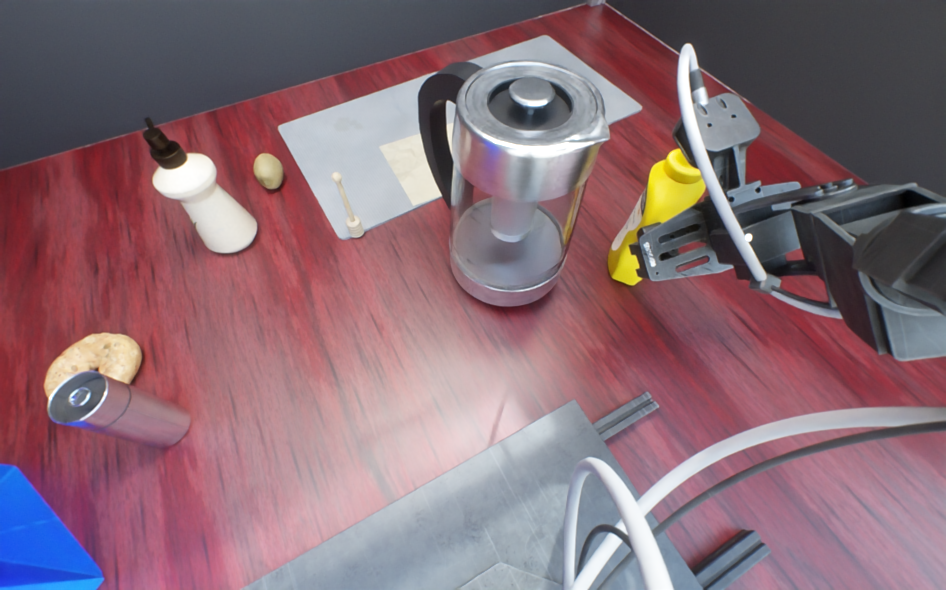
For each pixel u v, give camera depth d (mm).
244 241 542
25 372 467
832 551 376
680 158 395
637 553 112
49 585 319
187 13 598
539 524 365
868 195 205
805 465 414
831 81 608
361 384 459
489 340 487
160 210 594
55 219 586
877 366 469
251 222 549
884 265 149
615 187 617
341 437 429
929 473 410
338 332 492
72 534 384
